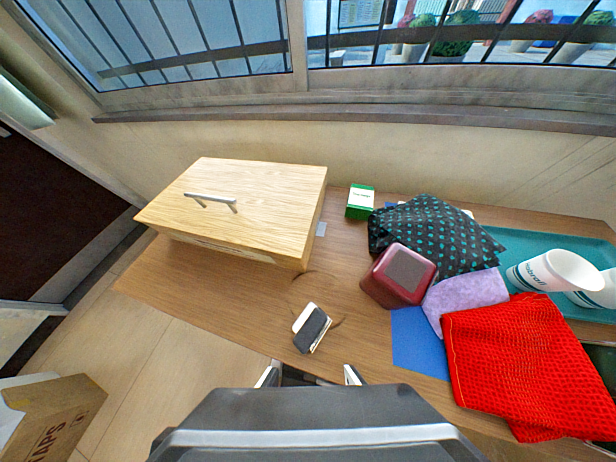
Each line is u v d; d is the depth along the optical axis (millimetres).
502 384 195
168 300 323
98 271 1220
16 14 403
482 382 202
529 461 539
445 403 206
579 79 294
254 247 258
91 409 695
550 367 198
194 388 762
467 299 253
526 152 365
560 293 266
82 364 847
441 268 252
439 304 264
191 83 486
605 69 273
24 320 846
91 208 1157
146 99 575
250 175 382
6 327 783
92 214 1168
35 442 522
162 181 1007
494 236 344
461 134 374
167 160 790
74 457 627
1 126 740
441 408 204
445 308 261
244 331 279
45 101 633
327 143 491
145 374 806
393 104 394
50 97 606
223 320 293
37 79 540
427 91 361
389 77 383
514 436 178
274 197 326
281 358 252
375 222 349
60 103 623
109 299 1072
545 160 367
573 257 233
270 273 341
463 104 362
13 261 851
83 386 741
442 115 340
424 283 208
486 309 239
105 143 800
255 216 299
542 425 169
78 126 731
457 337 234
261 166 402
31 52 464
